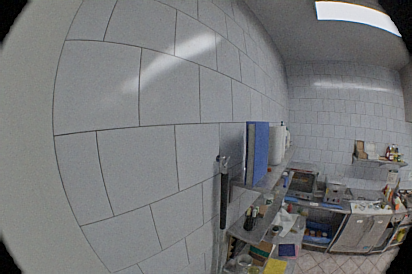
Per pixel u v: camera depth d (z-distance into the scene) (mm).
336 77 1290
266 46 1020
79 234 154
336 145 1468
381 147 811
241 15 649
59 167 163
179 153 391
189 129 412
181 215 410
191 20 366
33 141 70
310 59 1499
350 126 1260
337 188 1118
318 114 1638
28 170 51
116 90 245
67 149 177
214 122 498
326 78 1422
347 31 516
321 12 467
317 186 1529
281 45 1348
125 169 276
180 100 377
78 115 191
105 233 227
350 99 1191
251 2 705
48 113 124
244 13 687
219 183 554
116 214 255
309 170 1401
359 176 1148
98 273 122
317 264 923
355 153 1213
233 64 576
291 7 624
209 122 477
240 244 747
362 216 697
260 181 558
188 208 432
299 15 688
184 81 381
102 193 234
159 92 326
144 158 311
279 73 1389
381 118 773
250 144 501
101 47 196
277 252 779
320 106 1593
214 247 590
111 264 218
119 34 217
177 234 400
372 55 519
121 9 194
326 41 898
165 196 362
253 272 586
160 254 346
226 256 727
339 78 1255
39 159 82
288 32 1025
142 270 289
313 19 654
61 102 158
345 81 1189
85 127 205
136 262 278
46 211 66
